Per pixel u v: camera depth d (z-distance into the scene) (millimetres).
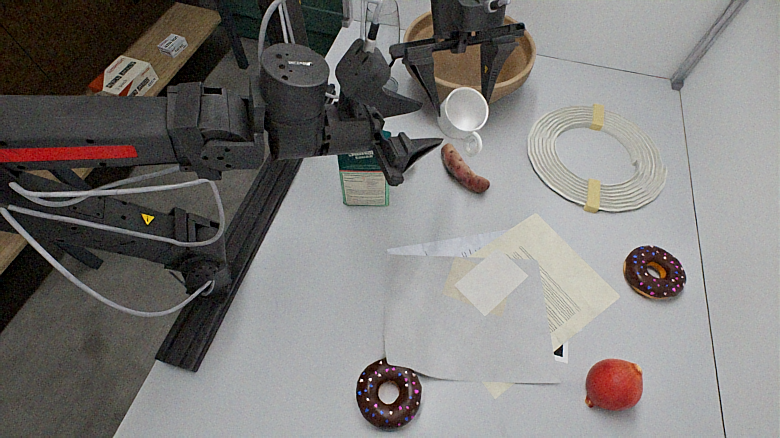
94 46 1815
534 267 724
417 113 918
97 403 1338
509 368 636
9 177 352
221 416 595
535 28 976
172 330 628
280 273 712
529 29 982
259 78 388
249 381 620
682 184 829
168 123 358
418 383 594
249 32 2271
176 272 1579
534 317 678
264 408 602
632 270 693
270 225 761
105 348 1428
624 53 970
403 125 898
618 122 890
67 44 1798
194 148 377
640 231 770
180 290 1541
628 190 803
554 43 995
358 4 1049
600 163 853
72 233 440
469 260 729
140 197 1753
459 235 758
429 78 494
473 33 948
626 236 764
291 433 586
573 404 613
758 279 606
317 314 676
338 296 692
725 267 678
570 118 897
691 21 874
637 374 566
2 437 1285
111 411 1327
